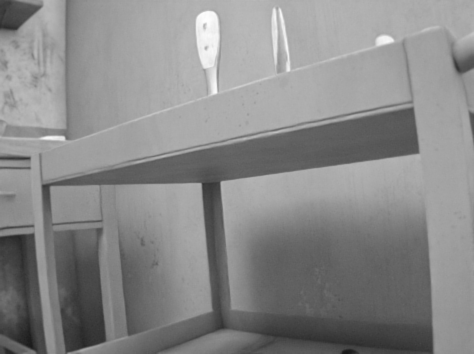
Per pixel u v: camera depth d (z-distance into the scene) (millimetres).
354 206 825
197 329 864
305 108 338
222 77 1045
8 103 1379
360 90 308
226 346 791
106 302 1010
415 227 747
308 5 888
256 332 860
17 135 1395
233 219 1023
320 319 766
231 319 903
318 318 768
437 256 269
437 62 268
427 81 273
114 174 570
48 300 619
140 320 1258
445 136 266
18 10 1271
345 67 316
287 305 924
